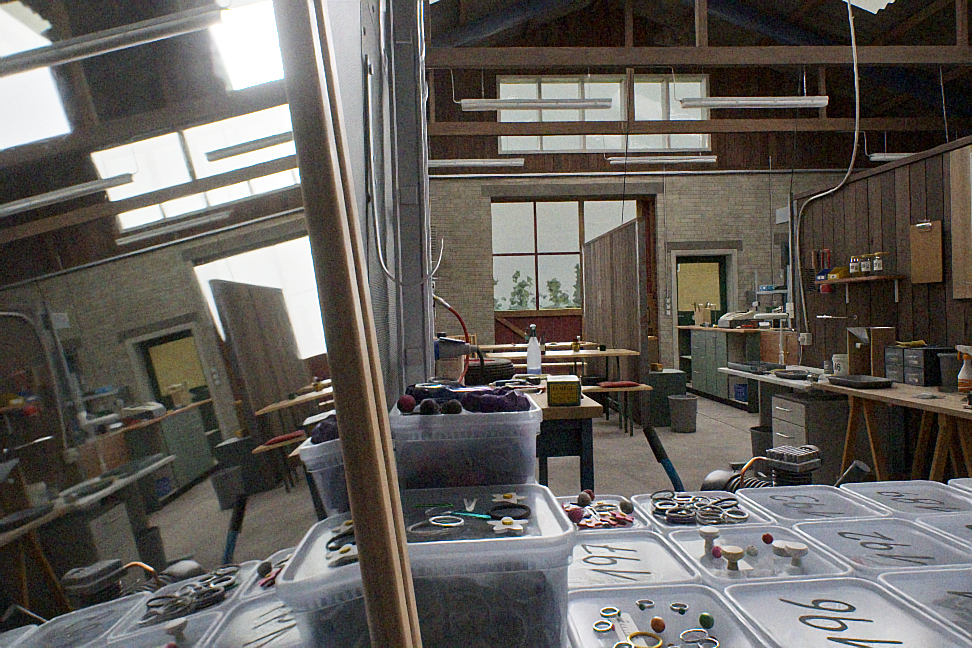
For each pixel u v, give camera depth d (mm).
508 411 819
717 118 11057
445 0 8615
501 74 10828
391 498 356
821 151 11171
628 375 6985
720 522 1046
